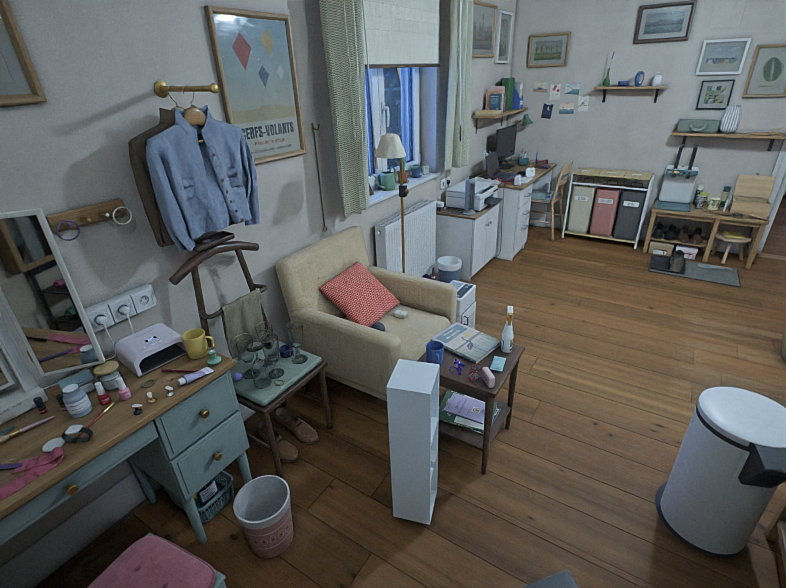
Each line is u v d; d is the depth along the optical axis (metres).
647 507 1.868
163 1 1.600
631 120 4.292
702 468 1.582
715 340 2.961
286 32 2.080
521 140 4.932
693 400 2.446
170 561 1.255
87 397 1.401
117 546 1.788
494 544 1.745
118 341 1.629
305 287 2.327
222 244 1.930
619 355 2.844
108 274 1.648
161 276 1.830
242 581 1.648
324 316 2.235
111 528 1.861
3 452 1.267
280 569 1.684
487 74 4.194
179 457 1.547
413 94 3.425
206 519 1.863
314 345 2.322
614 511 1.857
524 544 1.741
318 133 2.430
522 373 2.710
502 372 1.904
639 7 3.912
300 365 2.079
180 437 1.529
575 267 4.098
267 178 2.194
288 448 2.172
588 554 1.697
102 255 1.616
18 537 1.585
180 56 1.696
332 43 2.192
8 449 1.277
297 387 1.998
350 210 2.596
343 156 2.449
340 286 2.433
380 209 3.132
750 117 3.813
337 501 1.943
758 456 1.396
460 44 3.185
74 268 1.546
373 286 2.543
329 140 2.519
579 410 2.405
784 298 3.445
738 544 1.640
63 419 1.383
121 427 1.343
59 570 1.708
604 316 3.288
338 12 2.118
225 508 1.929
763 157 3.875
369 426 2.347
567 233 4.929
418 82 3.459
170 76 1.681
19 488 1.149
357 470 2.090
